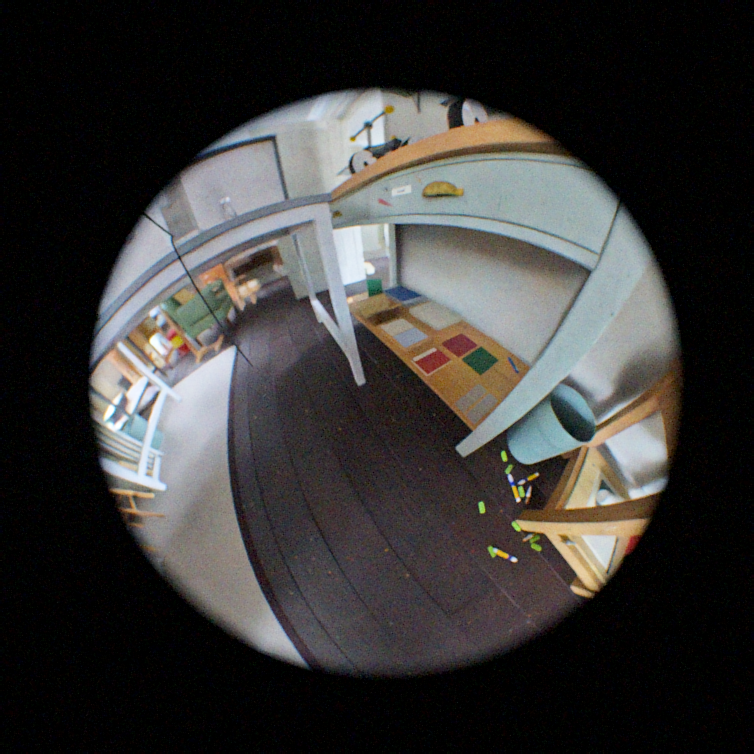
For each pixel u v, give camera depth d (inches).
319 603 10.91
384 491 22.20
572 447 13.25
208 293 43.30
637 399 8.21
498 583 11.18
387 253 118.99
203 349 49.42
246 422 30.00
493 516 17.97
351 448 26.69
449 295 38.17
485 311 31.82
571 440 12.67
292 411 31.58
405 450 26.08
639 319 6.97
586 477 12.86
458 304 37.34
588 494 11.32
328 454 26.06
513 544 14.52
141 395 27.26
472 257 26.95
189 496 17.68
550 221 3.97
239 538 15.37
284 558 14.90
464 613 9.15
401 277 49.88
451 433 27.31
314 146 23.10
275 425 29.60
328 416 30.67
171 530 11.50
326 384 35.60
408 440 27.13
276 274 112.37
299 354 42.87
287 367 39.94
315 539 17.42
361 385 34.40
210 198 12.20
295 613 9.13
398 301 40.42
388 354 40.43
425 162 6.16
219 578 9.49
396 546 17.01
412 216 10.82
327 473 24.04
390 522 19.27
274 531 17.44
